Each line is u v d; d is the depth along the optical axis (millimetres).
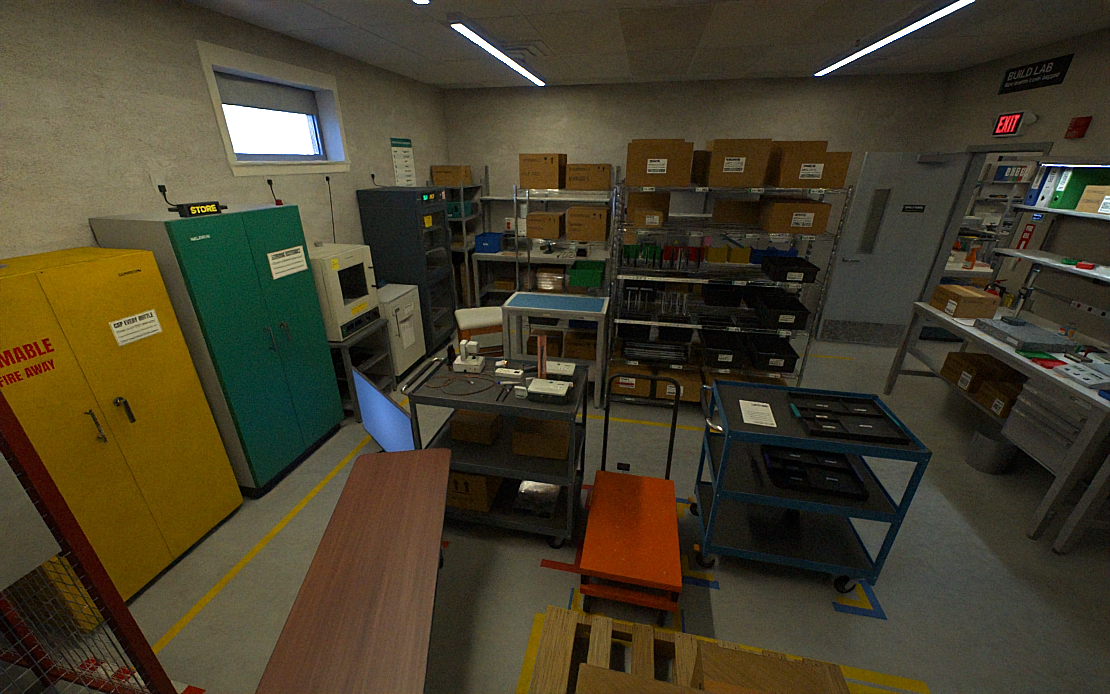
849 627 2050
